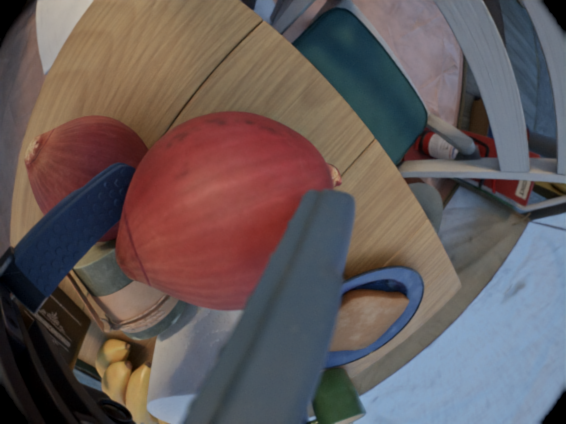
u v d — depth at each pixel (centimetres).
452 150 73.1
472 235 83.6
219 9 10.3
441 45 75.5
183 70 11.6
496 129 21.4
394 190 19.0
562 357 11.0
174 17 9.8
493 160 28.0
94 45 8.9
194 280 5.2
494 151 63.3
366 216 19.5
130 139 9.2
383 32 70.5
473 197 89.9
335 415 24.7
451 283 30.1
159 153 5.3
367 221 19.8
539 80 94.9
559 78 8.0
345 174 17.3
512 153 21.9
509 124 19.1
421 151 92.9
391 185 18.7
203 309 15.5
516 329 33.1
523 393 15.7
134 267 5.7
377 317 24.3
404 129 40.0
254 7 47.3
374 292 22.7
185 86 12.1
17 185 10.5
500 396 21.5
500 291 54.3
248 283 5.5
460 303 74.6
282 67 12.9
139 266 5.6
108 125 8.2
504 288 52.7
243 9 10.6
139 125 12.4
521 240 59.1
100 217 6.5
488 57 14.7
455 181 102.7
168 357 12.0
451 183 104.7
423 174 41.2
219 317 15.1
